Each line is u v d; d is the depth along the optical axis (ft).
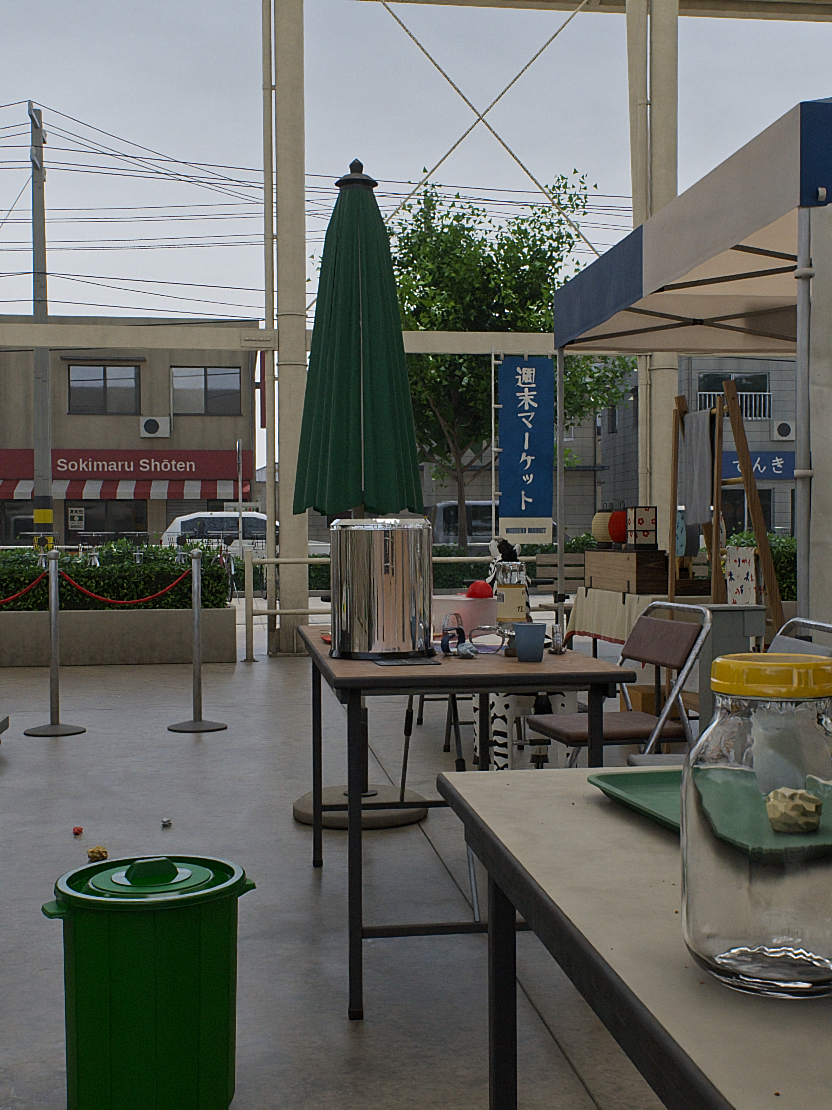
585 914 3.079
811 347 13.056
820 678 2.535
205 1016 7.068
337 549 9.531
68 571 33.228
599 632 21.207
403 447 14.830
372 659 9.374
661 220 17.128
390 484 14.428
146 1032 6.917
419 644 9.506
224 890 7.094
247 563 33.649
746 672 2.551
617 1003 2.601
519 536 34.901
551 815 4.163
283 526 35.272
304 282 35.333
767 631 18.844
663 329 23.096
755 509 16.716
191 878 7.311
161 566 33.611
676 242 16.589
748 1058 2.238
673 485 18.362
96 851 12.997
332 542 9.605
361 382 14.555
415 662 9.133
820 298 13.052
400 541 9.397
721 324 23.188
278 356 35.326
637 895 3.239
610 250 19.473
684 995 2.540
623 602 19.914
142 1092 6.927
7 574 32.935
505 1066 4.524
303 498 14.830
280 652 35.430
